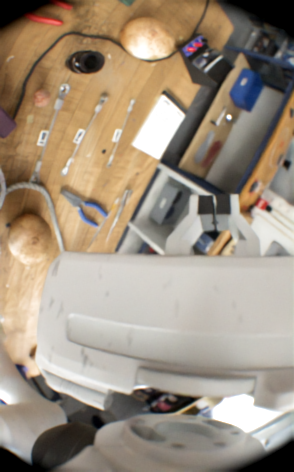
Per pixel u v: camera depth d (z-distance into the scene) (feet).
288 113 4.185
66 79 1.062
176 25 1.152
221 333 0.287
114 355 0.320
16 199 1.371
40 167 1.360
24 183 1.300
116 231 2.392
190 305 0.323
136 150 1.859
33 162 1.300
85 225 2.017
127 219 2.394
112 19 0.895
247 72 5.094
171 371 0.284
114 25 0.940
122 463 0.167
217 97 5.448
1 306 1.822
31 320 2.286
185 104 1.851
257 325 0.273
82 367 0.322
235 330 0.282
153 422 0.292
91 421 7.294
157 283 0.358
